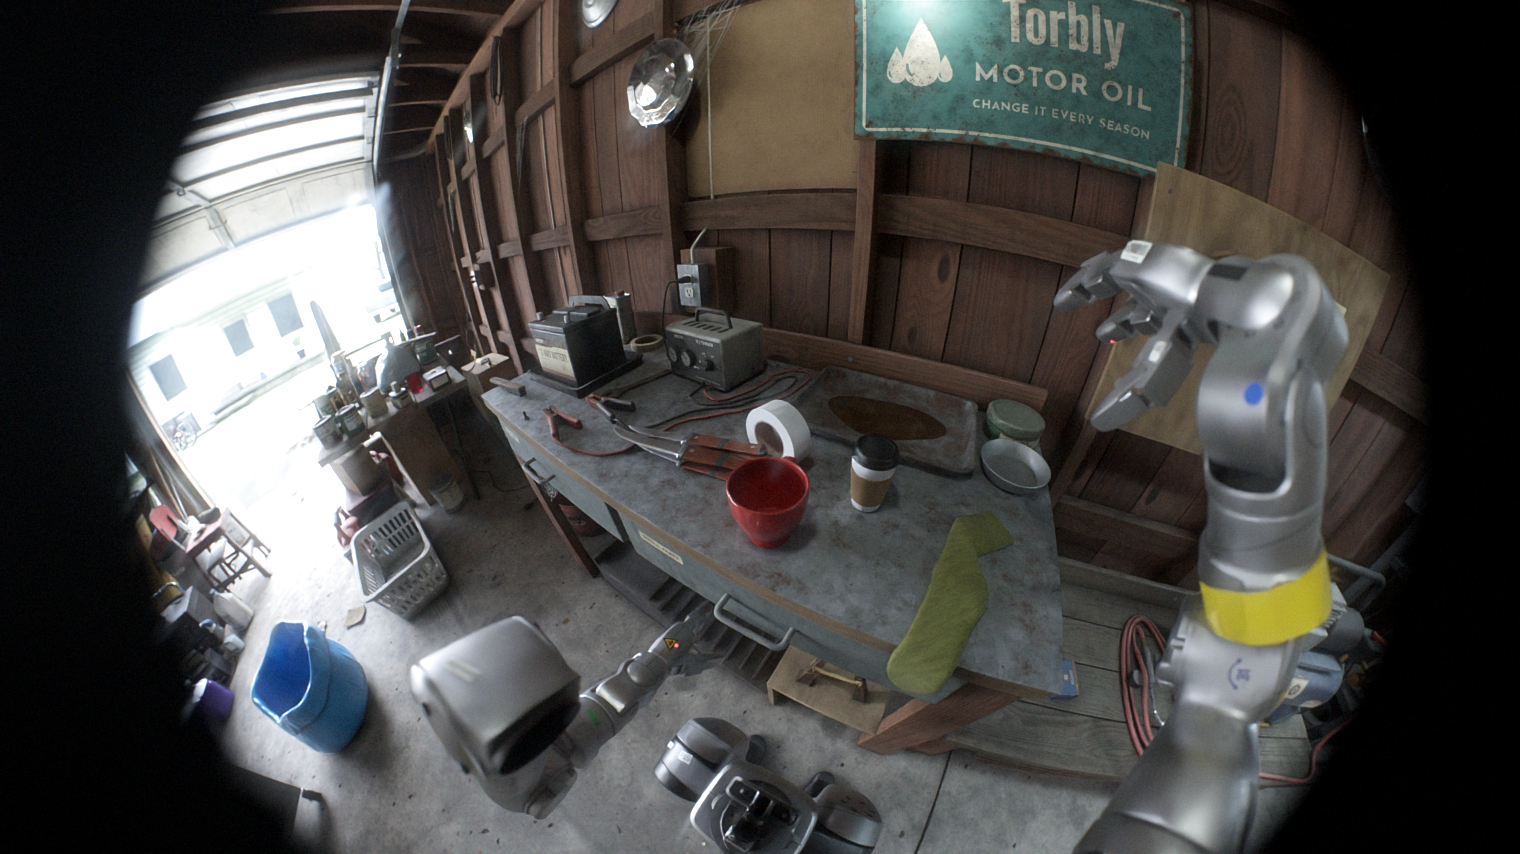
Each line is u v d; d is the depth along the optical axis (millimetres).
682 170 873
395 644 756
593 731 227
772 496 461
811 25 523
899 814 548
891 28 416
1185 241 331
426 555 946
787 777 672
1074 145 381
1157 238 363
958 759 659
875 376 796
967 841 438
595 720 238
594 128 961
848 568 395
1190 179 276
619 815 525
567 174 1034
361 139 933
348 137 841
